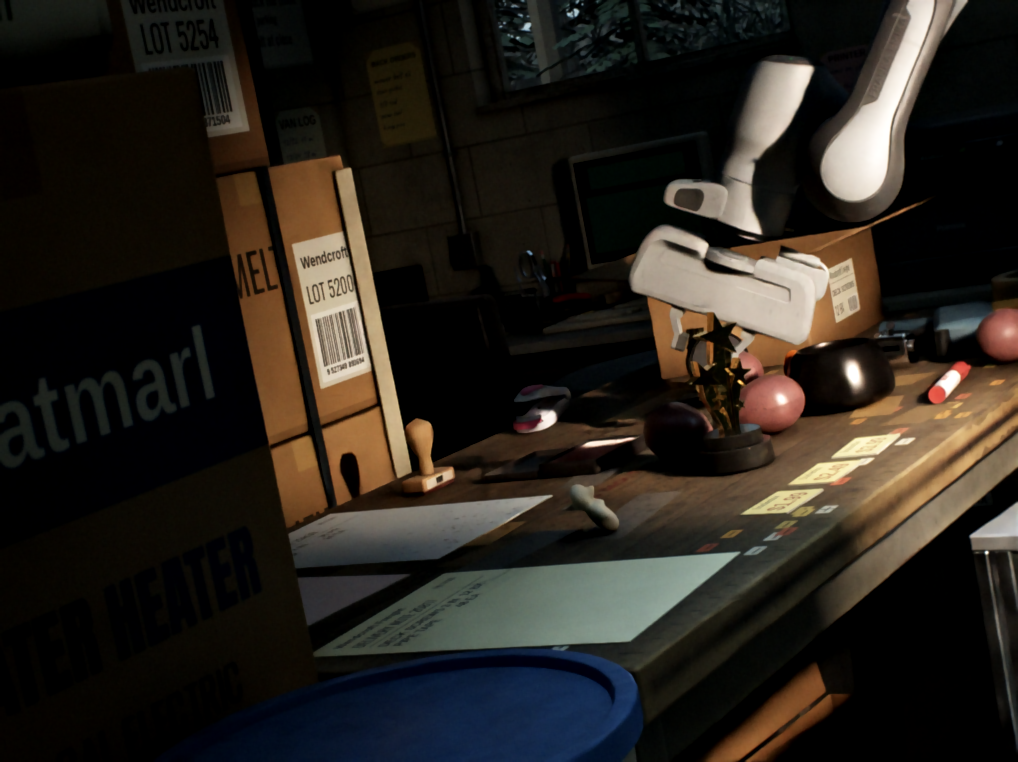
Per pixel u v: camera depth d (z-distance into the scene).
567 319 4.774
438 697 1.209
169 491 1.248
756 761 2.390
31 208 1.169
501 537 1.728
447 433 4.387
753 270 1.964
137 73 1.261
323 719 1.212
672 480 1.827
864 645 4.159
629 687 1.124
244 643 1.295
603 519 1.632
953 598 4.230
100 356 1.207
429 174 5.505
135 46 1.950
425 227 5.551
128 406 1.224
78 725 1.161
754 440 1.804
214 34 2.067
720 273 1.975
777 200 1.929
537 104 5.263
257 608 1.310
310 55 5.549
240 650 1.291
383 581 1.641
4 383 1.139
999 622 1.843
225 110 2.071
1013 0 4.508
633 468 1.929
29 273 1.163
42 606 1.147
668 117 5.056
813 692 2.537
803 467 1.763
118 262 1.228
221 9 2.082
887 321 2.370
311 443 2.086
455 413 4.370
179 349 1.270
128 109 1.247
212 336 1.299
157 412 1.246
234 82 2.088
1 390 1.137
